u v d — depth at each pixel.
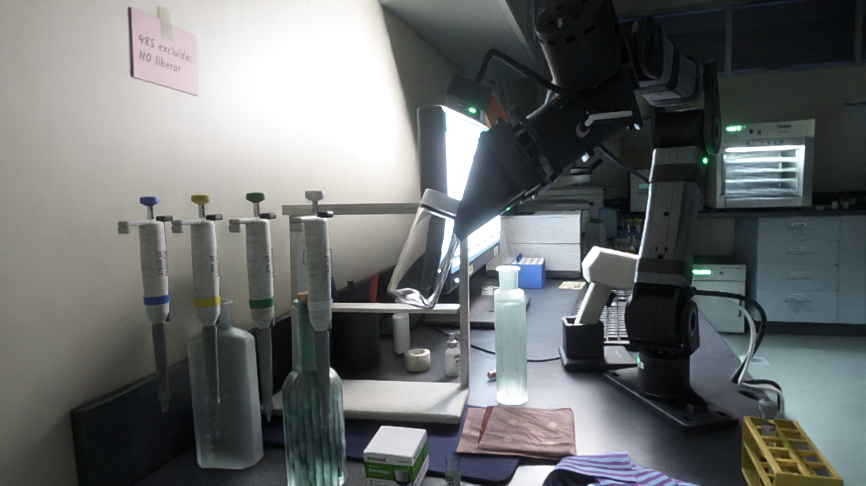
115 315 0.561
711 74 0.695
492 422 0.652
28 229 0.476
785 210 3.850
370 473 0.527
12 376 0.462
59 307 0.503
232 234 0.744
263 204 0.814
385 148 1.293
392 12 1.333
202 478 0.567
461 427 0.652
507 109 3.131
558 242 1.581
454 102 0.522
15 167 0.465
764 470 0.501
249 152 0.782
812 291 3.782
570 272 1.580
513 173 0.478
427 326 1.130
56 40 0.502
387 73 1.309
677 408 0.667
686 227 0.690
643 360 0.703
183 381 0.629
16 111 0.467
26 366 0.473
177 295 0.645
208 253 0.507
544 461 0.574
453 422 0.647
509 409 0.687
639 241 2.100
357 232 1.136
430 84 1.654
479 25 1.474
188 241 0.663
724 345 0.932
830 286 3.748
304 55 0.933
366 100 1.186
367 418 0.663
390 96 1.327
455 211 0.503
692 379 0.785
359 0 1.154
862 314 3.715
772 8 5.634
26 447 0.473
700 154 0.713
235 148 0.751
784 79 4.263
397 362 0.910
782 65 7.792
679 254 0.679
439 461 0.575
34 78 0.482
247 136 0.778
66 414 0.509
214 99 0.710
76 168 0.520
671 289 0.720
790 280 3.812
